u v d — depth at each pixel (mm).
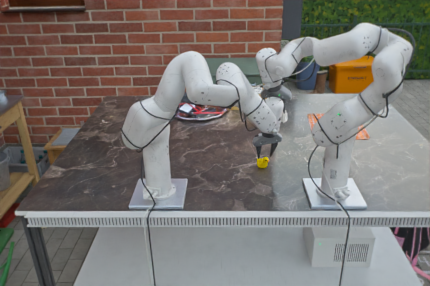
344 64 5103
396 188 1615
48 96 3262
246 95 1289
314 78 5420
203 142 2029
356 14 5420
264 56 1459
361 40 1223
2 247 2686
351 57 1255
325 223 1480
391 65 1167
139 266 2196
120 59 3115
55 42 3069
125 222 1500
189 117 2325
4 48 3100
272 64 1437
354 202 1508
